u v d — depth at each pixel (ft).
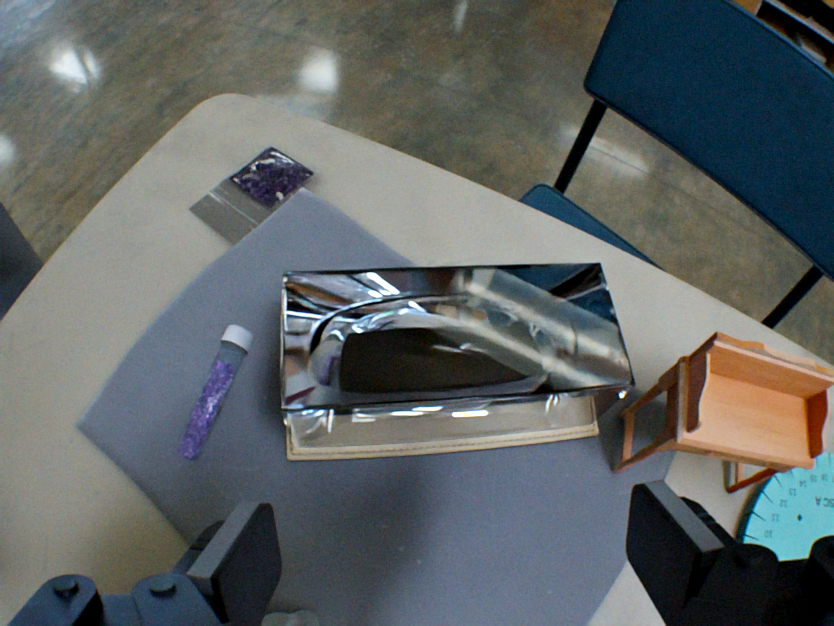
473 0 6.120
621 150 4.854
